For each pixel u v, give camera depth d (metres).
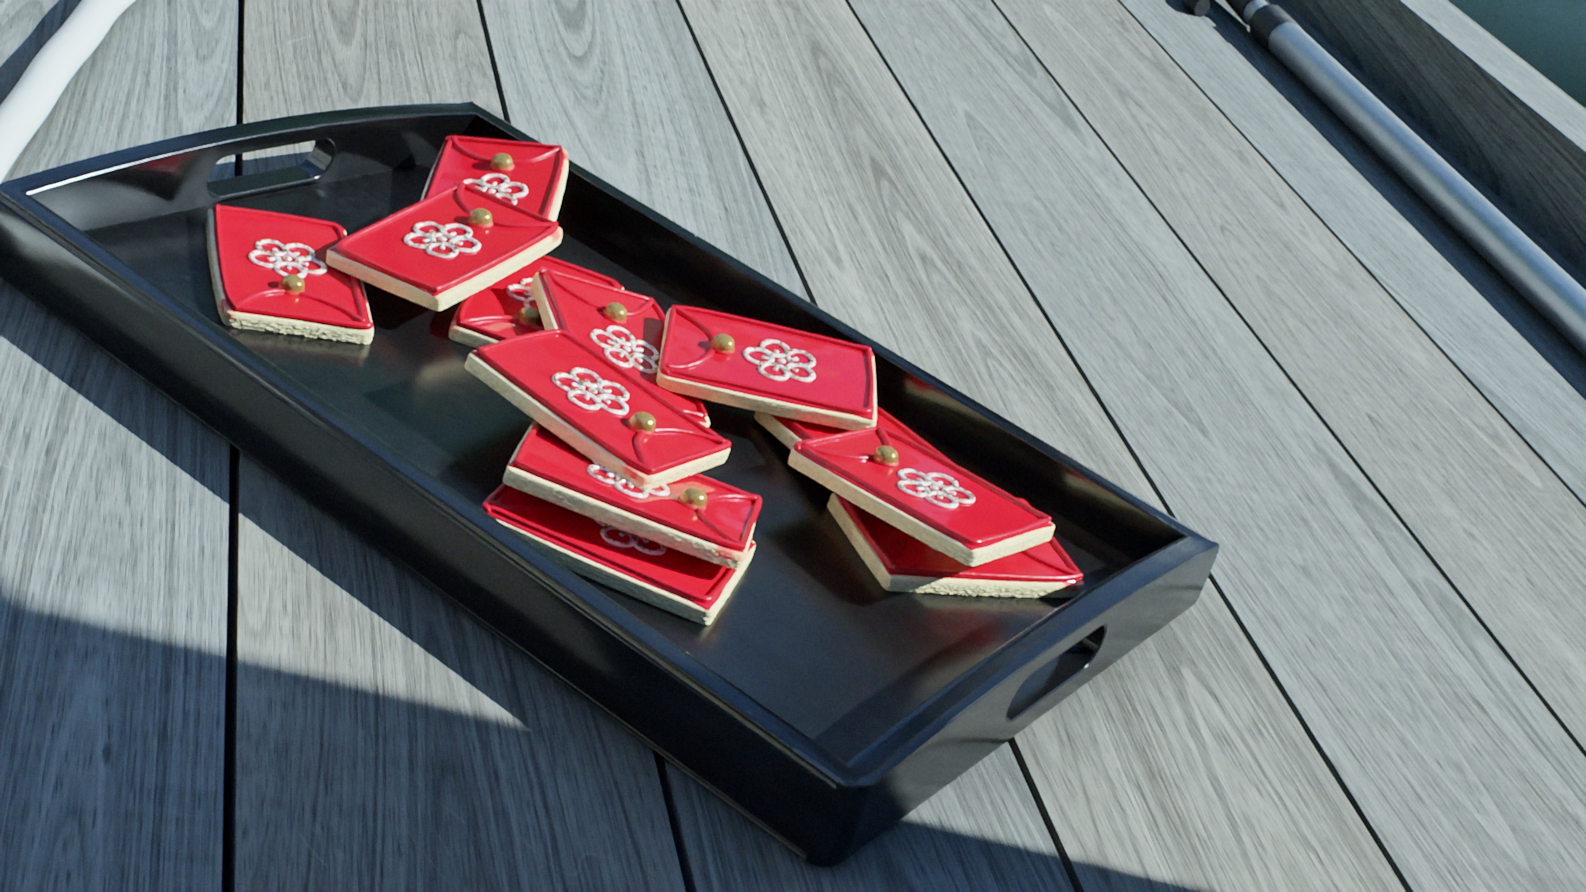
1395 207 1.583
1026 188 1.380
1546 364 1.389
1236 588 0.998
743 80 1.395
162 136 1.068
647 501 0.836
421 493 0.793
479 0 1.384
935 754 0.757
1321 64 1.765
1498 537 1.135
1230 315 1.295
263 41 1.211
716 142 1.286
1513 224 1.636
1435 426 1.241
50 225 0.878
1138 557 0.960
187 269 0.930
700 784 0.754
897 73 1.503
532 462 0.831
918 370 1.006
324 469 0.818
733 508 0.860
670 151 1.252
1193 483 1.080
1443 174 1.588
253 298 0.908
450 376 0.919
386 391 0.892
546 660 0.776
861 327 1.122
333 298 0.930
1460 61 1.763
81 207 0.924
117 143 1.046
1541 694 0.999
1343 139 1.697
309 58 1.209
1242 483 1.098
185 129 1.083
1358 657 0.976
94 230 0.935
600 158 1.211
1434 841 0.864
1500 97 1.706
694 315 0.987
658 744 0.755
